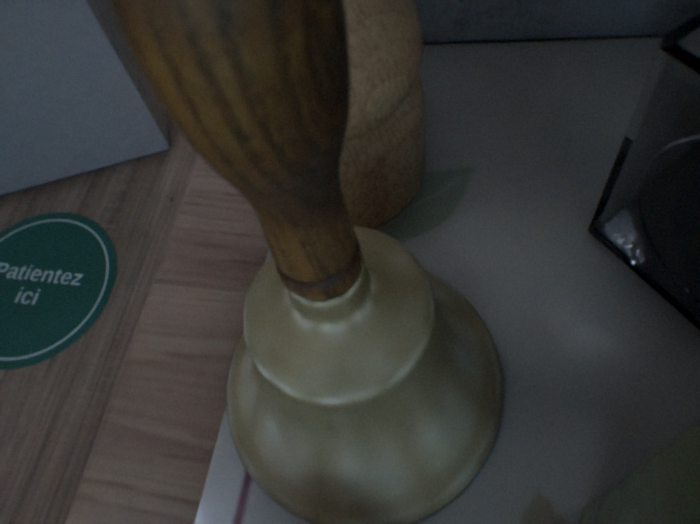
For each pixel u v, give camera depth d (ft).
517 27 0.776
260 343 0.434
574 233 0.647
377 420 0.448
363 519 0.514
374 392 0.415
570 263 0.630
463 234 0.664
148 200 4.094
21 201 4.241
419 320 0.427
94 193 4.189
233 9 0.191
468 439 0.525
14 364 3.602
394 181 0.634
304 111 0.233
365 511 0.512
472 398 0.531
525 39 0.792
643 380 0.562
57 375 3.532
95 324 3.668
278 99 0.222
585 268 0.625
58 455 3.291
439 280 0.614
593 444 0.540
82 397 3.442
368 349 0.412
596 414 0.552
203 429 0.595
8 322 3.755
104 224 4.042
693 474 0.271
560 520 0.514
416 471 0.505
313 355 0.414
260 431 0.534
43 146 4.012
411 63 0.537
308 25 0.209
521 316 0.608
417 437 0.490
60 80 3.627
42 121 3.844
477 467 0.534
